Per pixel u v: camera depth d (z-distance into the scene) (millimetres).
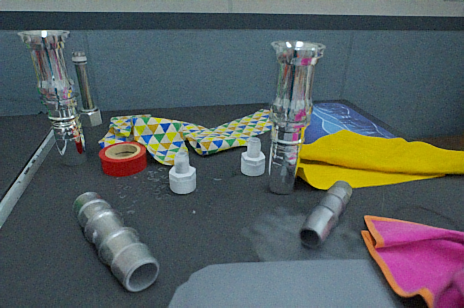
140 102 539
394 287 216
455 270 203
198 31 505
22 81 484
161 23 488
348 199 291
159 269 231
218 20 504
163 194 315
